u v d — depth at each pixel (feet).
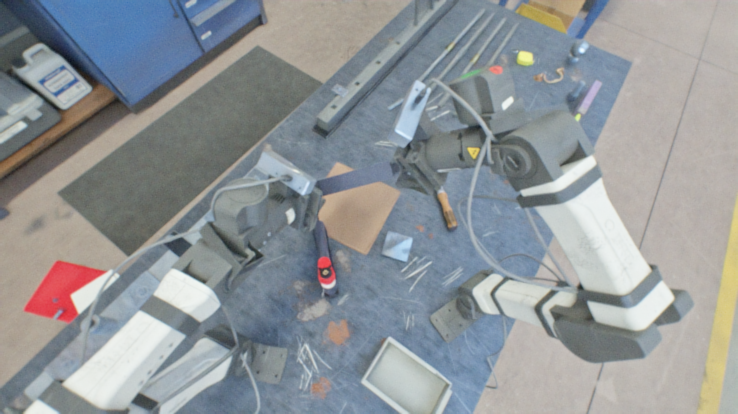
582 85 3.343
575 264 1.193
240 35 7.427
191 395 1.624
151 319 1.205
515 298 1.710
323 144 3.122
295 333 2.374
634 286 1.070
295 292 2.502
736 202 6.087
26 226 5.268
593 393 4.579
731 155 6.580
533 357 4.751
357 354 2.332
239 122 6.357
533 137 1.052
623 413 4.489
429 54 3.743
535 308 1.527
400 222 2.800
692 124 6.902
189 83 6.767
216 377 1.779
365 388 2.241
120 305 2.188
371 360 2.319
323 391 2.217
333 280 2.128
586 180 1.060
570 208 1.069
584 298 1.194
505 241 2.767
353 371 2.283
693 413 4.528
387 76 3.558
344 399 2.207
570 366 4.720
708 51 7.984
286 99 6.668
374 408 2.192
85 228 5.298
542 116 1.131
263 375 2.214
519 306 1.698
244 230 1.451
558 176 1.044
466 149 1.344
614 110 6.977
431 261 2.660
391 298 2.515
